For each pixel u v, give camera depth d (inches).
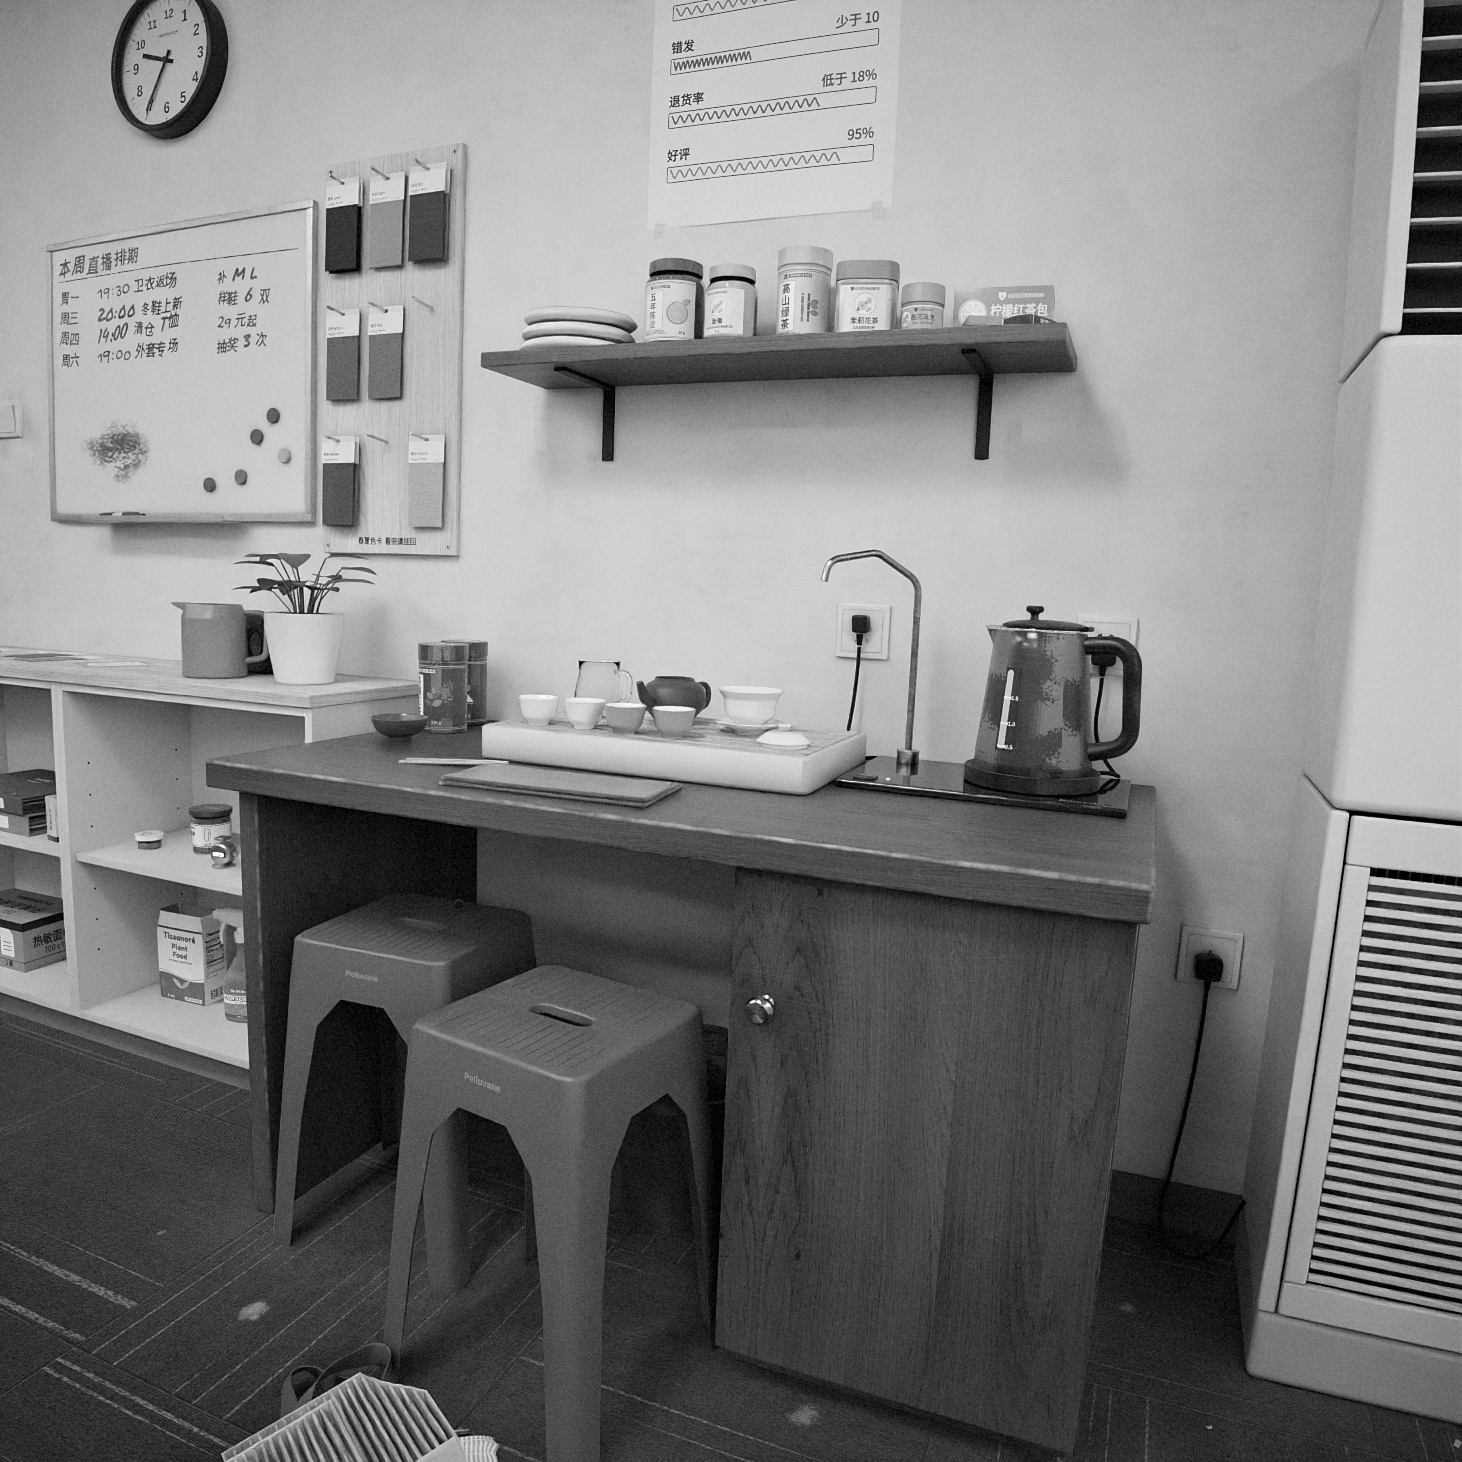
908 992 43.98
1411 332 45.17
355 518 79.04
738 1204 48.26
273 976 59.61
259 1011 59.16
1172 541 58.94
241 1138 69.21
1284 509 56.57
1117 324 58.68
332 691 70.07
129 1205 60.86
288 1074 57.35
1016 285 60.49
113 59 82.78
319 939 56.51
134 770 83.70
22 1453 42.40
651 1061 46.12
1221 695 58.89
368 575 80.55
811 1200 46.81
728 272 61.12
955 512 63.35
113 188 86.56
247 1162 66.38
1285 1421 47.51
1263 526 57.07
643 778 56.19
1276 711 57.89
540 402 73.18
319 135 77.82
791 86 63.94
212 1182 63.88
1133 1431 46.96
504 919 61.37
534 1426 46.25
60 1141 67.20
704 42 65.69
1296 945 51.36
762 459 67.56
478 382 74.90
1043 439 60.95
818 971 45.42
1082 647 53.83
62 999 82.55
